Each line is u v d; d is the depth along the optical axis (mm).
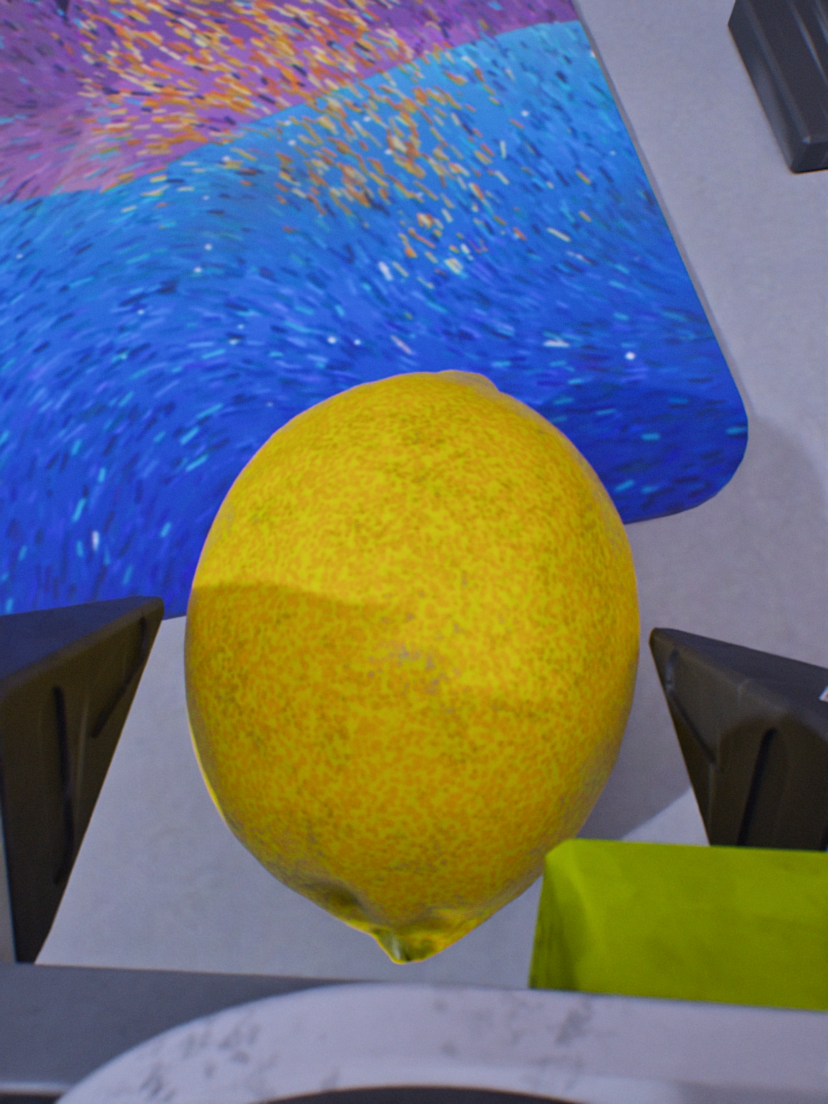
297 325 217
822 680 106
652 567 193
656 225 227
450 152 238
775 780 96
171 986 64
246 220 231
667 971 51
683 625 188
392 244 227
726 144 241
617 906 56
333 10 262
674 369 209
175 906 169
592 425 204
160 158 240
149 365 214
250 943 166
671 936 54
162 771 179
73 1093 50
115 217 233
